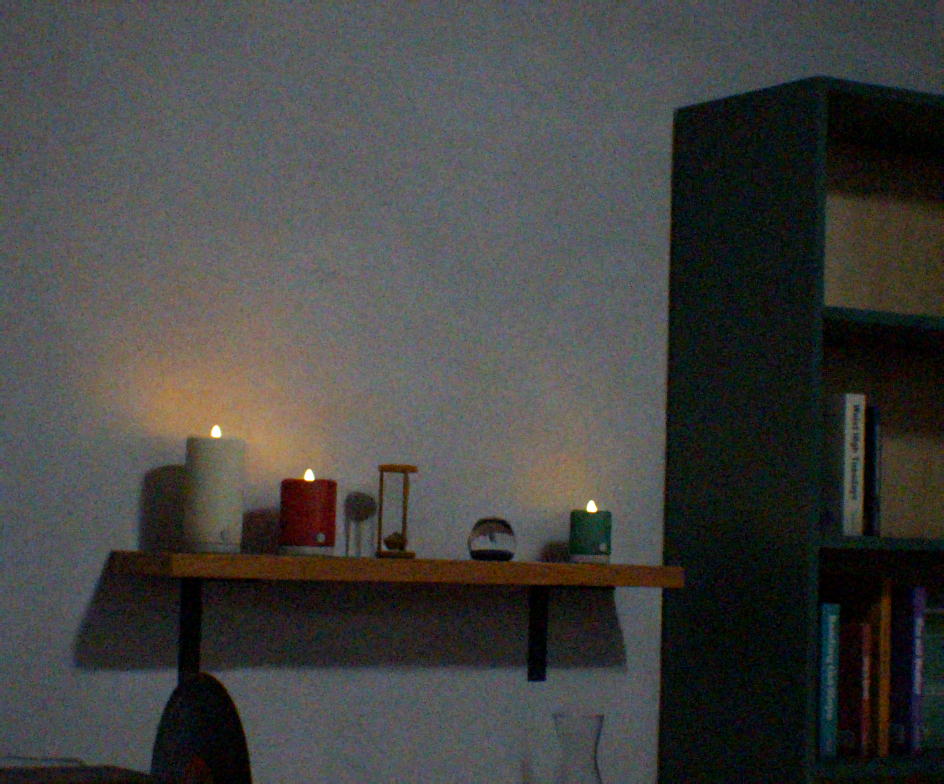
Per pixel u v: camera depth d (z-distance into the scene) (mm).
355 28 3463
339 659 3417
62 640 3202
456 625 3519
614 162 3691
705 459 3627
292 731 3375
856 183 3895
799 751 3404
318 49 3431
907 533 3927
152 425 3280
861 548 3475
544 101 3628
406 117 3503
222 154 3347
